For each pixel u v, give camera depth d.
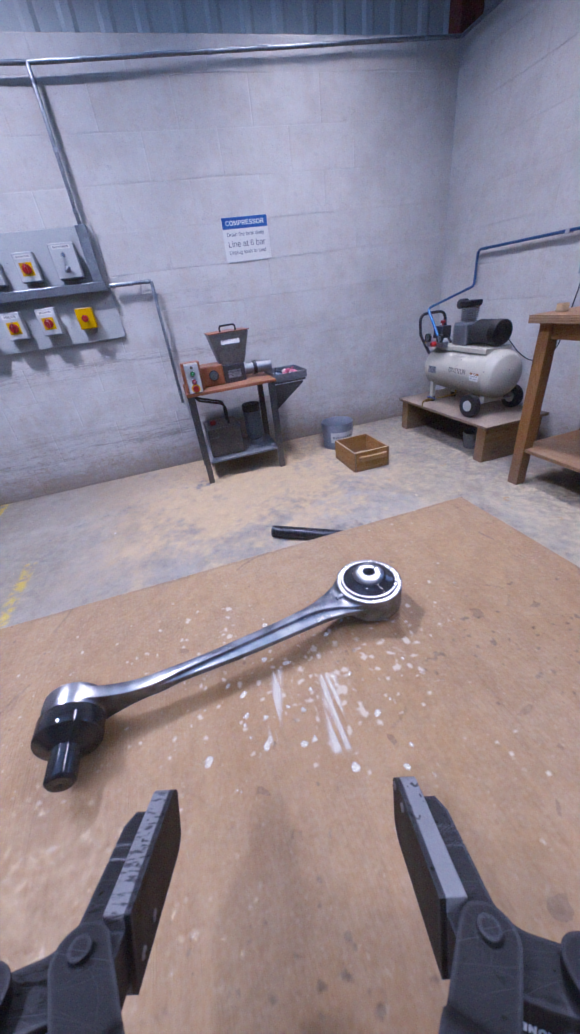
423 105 2.407
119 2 1.966
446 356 2.562
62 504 2.626
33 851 0.185
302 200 2.445
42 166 2.021
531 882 0.155
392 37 2.174
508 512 1.854
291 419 3.122
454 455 2.518
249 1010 0.136
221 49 1.988
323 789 0.193
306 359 2.930
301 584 0.333
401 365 3.198
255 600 0.322
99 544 2.082
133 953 0.087
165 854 0.110
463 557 0.337
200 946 0.151
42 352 2.399
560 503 1.865
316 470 2.588
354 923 0.151
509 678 0.232
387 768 0.198
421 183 2.608
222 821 0.186
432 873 0.091
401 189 2.588
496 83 2.175
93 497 2.665
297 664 0.261
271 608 0.311
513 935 0.077
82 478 2.832
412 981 0.137
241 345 2.360
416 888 0.104
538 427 2.379
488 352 2.261
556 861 0.159
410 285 2.909
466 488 2.112
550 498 1.916
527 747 0.198
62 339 2.383
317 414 3.172
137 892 0.091
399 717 0.220
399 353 3.142
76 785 0.210
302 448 2.996
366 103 2.315
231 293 2.567
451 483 2.185
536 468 2.214
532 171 2.108
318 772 0.200
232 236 2.415
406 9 2.316
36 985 0.078
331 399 3.148
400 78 2.309
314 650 0.269
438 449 2.639
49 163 2.024
